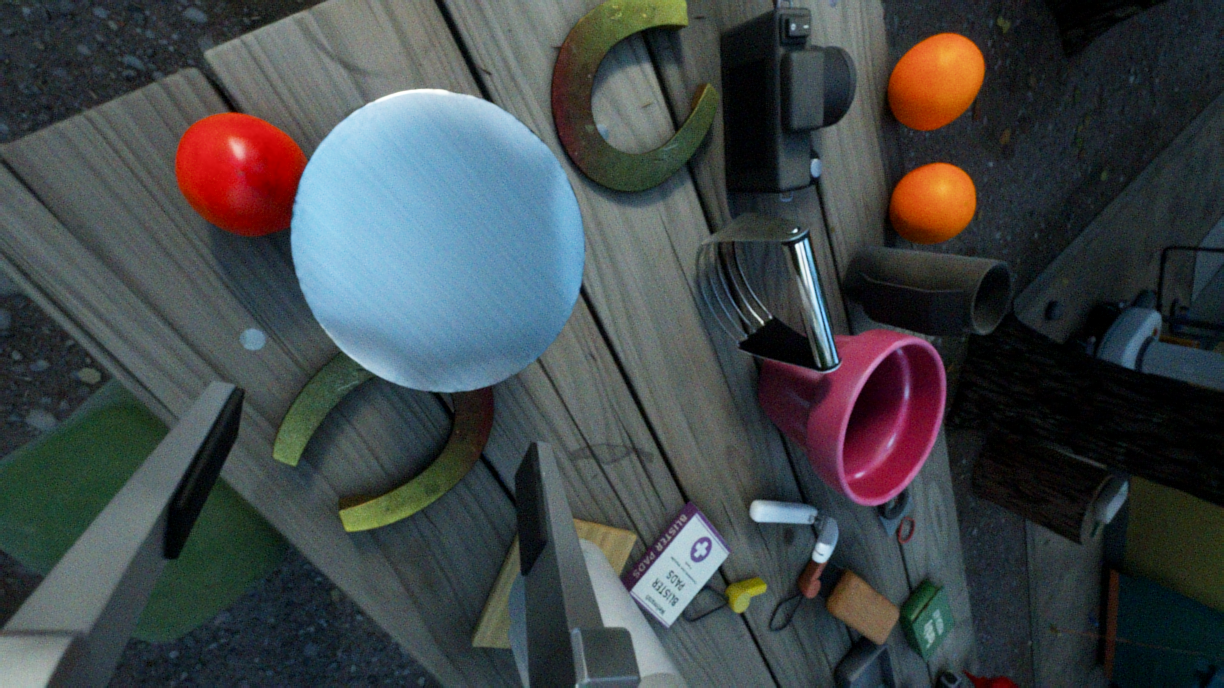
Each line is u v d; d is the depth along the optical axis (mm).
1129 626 3955
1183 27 2467
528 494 140
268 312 295
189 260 272
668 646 532
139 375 273
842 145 487
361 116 152
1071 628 3874
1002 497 2383
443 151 165
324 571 344
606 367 416
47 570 524
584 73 343
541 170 181
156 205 261
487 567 404
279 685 1101
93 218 251
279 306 297
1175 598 3406
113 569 77
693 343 454
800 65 341
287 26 270
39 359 804
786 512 538
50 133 238
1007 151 1975
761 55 359
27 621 68
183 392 284
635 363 429
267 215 249
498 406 378
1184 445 1618
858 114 487
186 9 795
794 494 576
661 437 462
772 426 531
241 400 115
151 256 265
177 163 234
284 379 306
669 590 487
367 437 337
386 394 337
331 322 160
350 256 159
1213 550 3176
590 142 358
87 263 254
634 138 381
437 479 355
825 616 669
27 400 809
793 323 511
